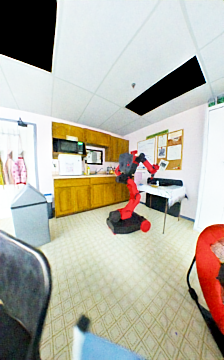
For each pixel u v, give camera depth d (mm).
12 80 1071
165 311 573
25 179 1852
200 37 654
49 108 1751
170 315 549
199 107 1562
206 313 517
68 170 1939
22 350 218
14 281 260
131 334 474
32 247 269
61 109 1804
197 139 1645
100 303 632
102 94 1441
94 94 1438
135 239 1337
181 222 1764
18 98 1410
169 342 434
